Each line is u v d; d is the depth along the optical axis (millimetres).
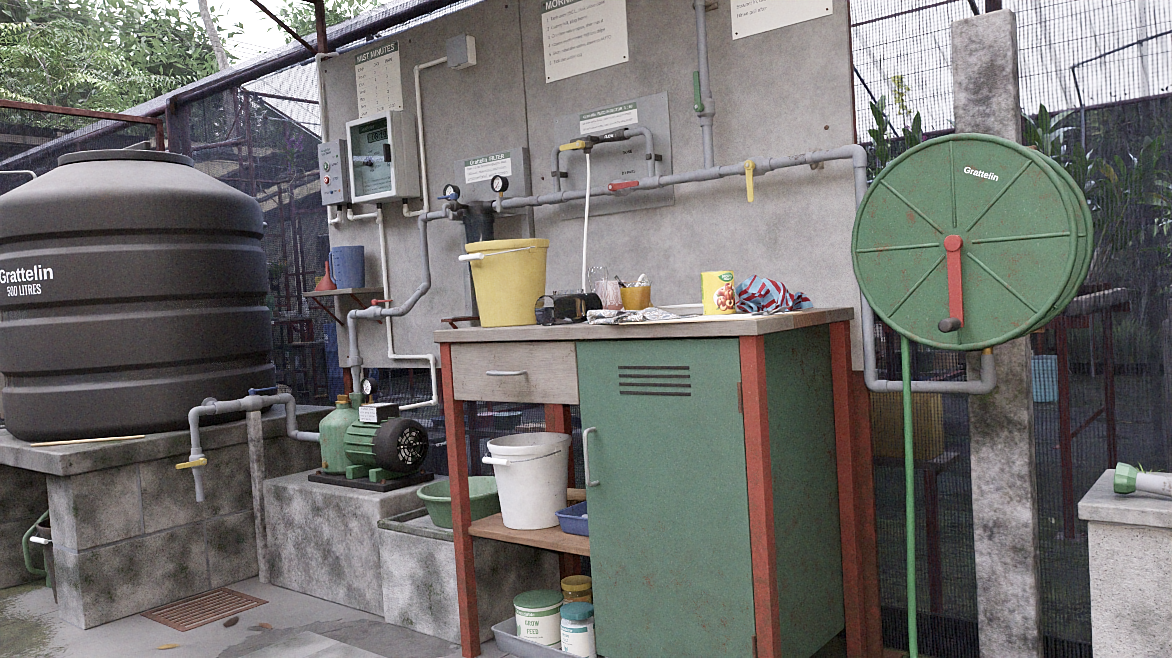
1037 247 1575
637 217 2393
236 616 2670
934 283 1693
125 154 3018
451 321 2717
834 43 2010
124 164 2982
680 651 1829
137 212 2835
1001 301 1620
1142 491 1496
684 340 1766
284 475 3165
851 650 2038
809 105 2059
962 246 1656
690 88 2258
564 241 2563
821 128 2045
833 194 2038
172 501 2850
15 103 3737
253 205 3226
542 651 2167
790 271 2121
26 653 2482
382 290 3086
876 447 2123
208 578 2942
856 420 2059
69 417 2808
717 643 1770
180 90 4430
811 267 2086
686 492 1790
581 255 2527
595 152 2459
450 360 2211
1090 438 1832
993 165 1611
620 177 2411
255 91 3710
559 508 2205
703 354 1740
